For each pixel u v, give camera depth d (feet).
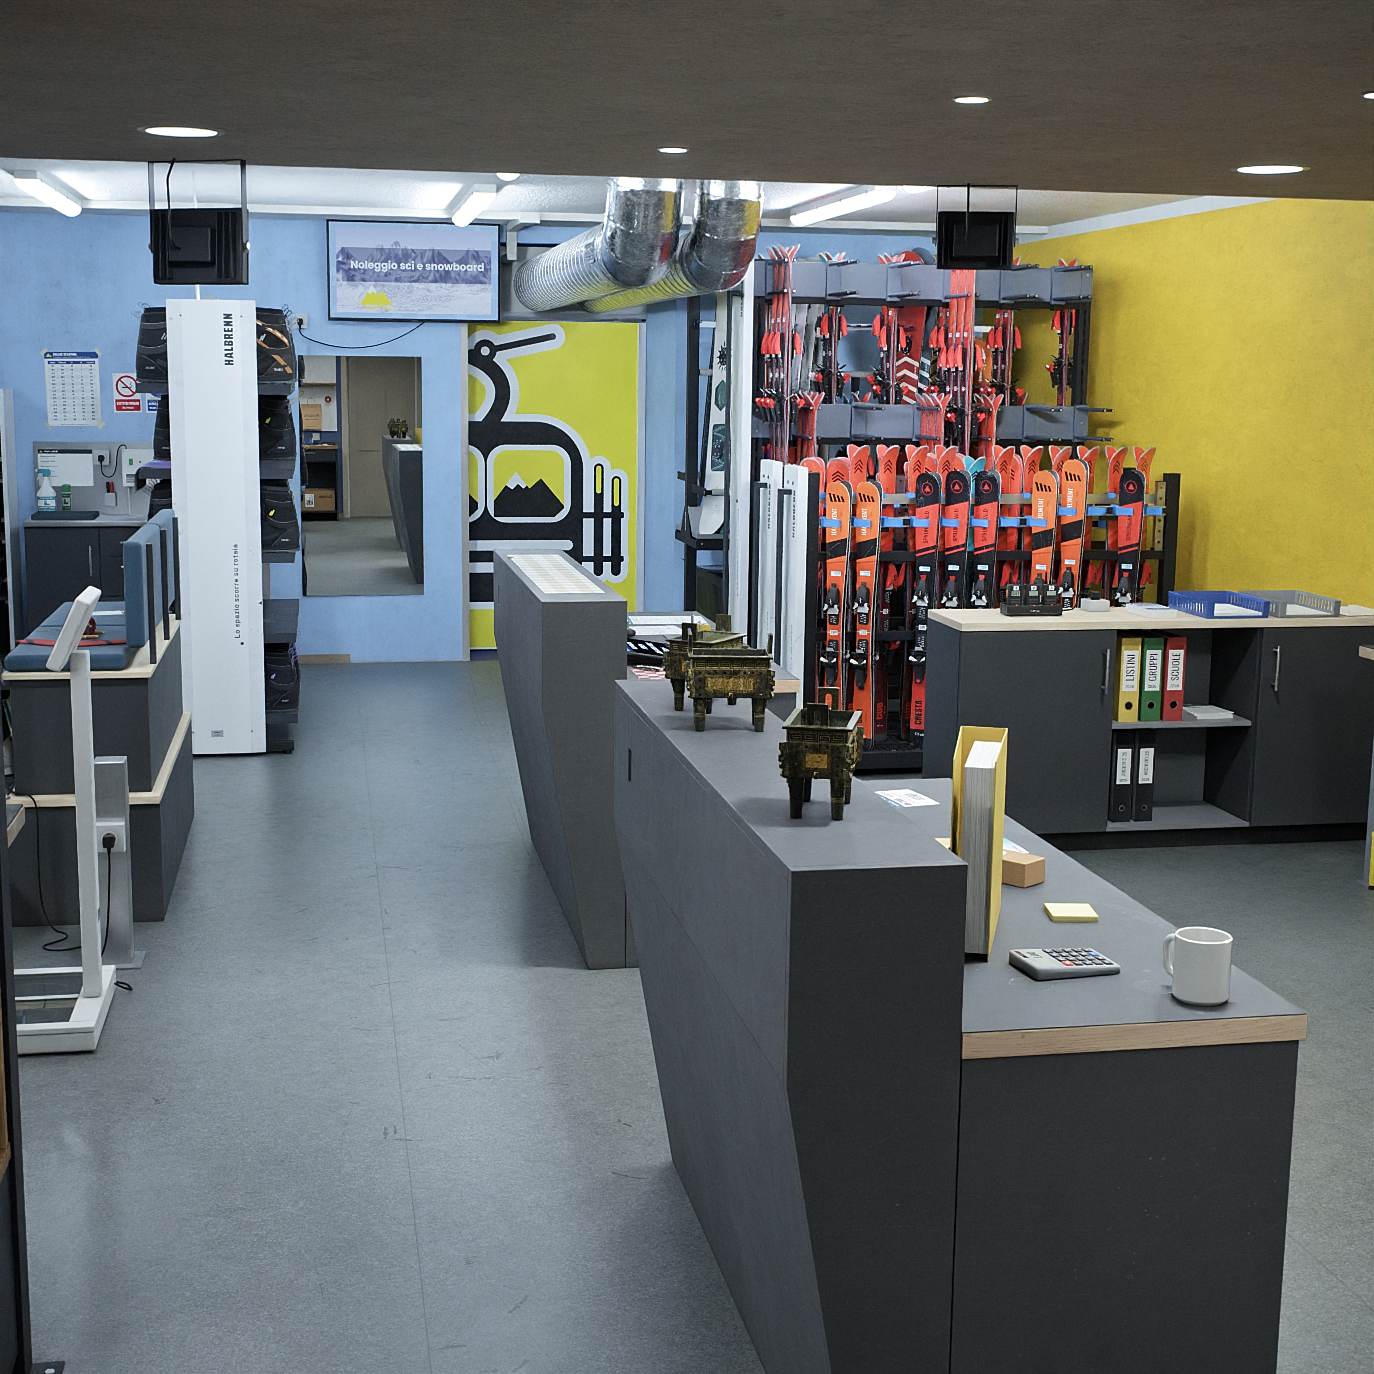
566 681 18.094
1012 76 12.447
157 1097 15.241
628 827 12.953
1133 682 23.320
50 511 35.605
